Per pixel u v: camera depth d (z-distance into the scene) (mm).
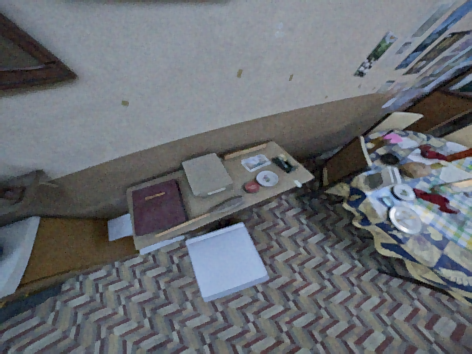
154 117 371
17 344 754
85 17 164
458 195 607
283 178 645
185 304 876
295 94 515
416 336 734
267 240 1146
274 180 635
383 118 889
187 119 427
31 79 185
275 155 734
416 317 780
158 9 182
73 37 174
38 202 450
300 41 317
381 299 848
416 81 824
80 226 671
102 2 159
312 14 264
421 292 856
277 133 762
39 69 180
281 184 626
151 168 585
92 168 435
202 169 576
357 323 777
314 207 1313
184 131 470
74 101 247
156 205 538
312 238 1144
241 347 727
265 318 821
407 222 537
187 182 641
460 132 814
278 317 823
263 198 586
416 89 975
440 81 1028
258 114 545
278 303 875
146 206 536
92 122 304
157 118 378
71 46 180
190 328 788
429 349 709
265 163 700
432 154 715
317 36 318
